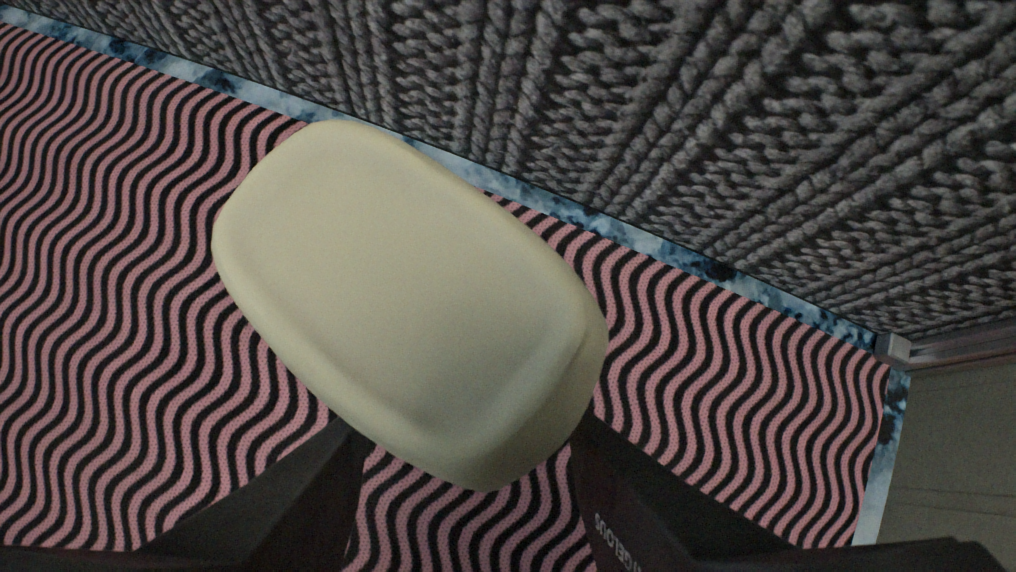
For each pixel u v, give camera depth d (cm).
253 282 8.5
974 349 29.7
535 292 8.4
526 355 8.2
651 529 8.1
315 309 8.5
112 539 28.2
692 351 35.2
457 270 8.6
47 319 30.4
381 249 8.7
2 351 29.5
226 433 30.6
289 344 8.2
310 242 8.8
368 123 36.1
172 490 29.5
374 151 9.2
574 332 8.1
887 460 35.5
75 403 29.6
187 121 34.4
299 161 9.2
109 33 34.9
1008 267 23.7
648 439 33.6
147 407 30.3
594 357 8.5
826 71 18.6
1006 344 27.2
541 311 8.3
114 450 29.4
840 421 35.5
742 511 33.3
